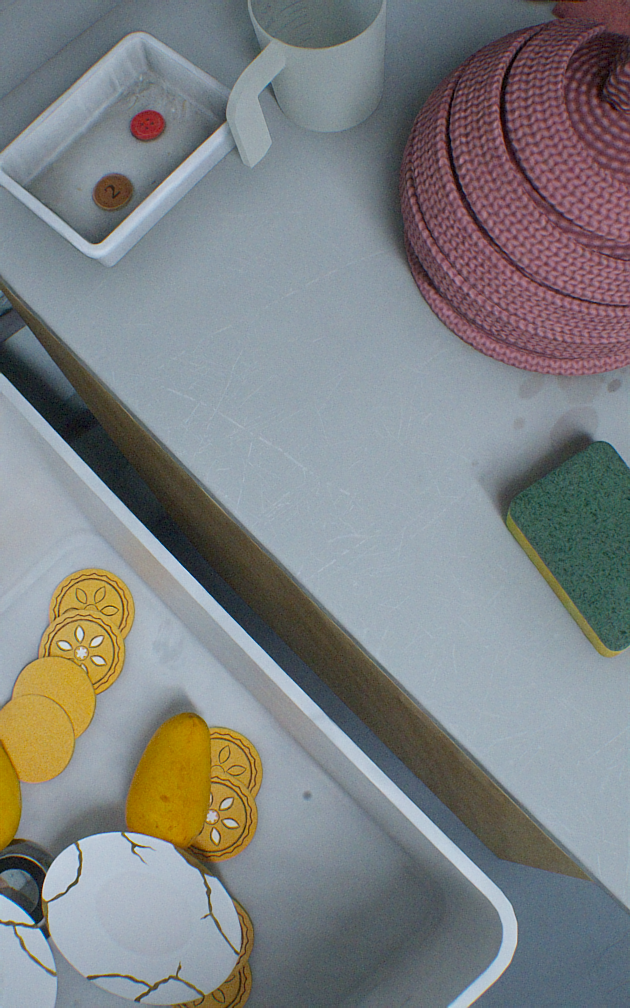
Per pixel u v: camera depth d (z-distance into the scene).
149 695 1.016
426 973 0.797
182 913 0.932
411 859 0.962
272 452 0.692
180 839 0.914
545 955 1.449
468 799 0.996
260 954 0.955
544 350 0.652
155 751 0.938
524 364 0.684
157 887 0.930
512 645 0.655
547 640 0.654
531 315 0.622
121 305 0.723
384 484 0.683
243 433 0.696
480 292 0.628
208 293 0.720
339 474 0.686
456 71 0.638
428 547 0.672
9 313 0.961
